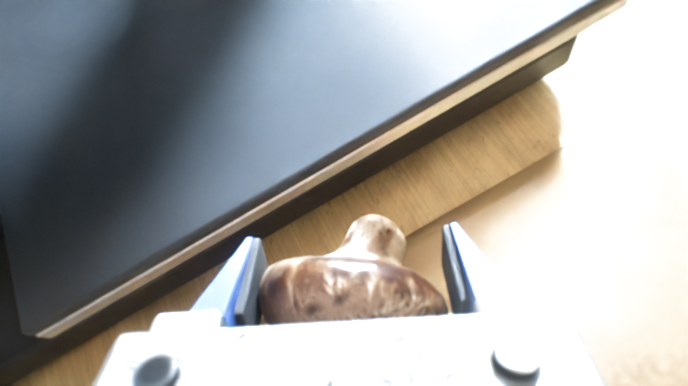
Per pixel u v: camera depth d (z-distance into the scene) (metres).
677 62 0.359
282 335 0.070
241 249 0.122
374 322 0.070
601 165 0.343
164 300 0.382
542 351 0.064
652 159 0.337
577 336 0.065
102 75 0.308
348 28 0.276
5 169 0.296
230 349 0.069
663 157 0.335
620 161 0.341
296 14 0.289
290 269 0.107
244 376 0.065
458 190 0.361
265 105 0.269
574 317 0.311
